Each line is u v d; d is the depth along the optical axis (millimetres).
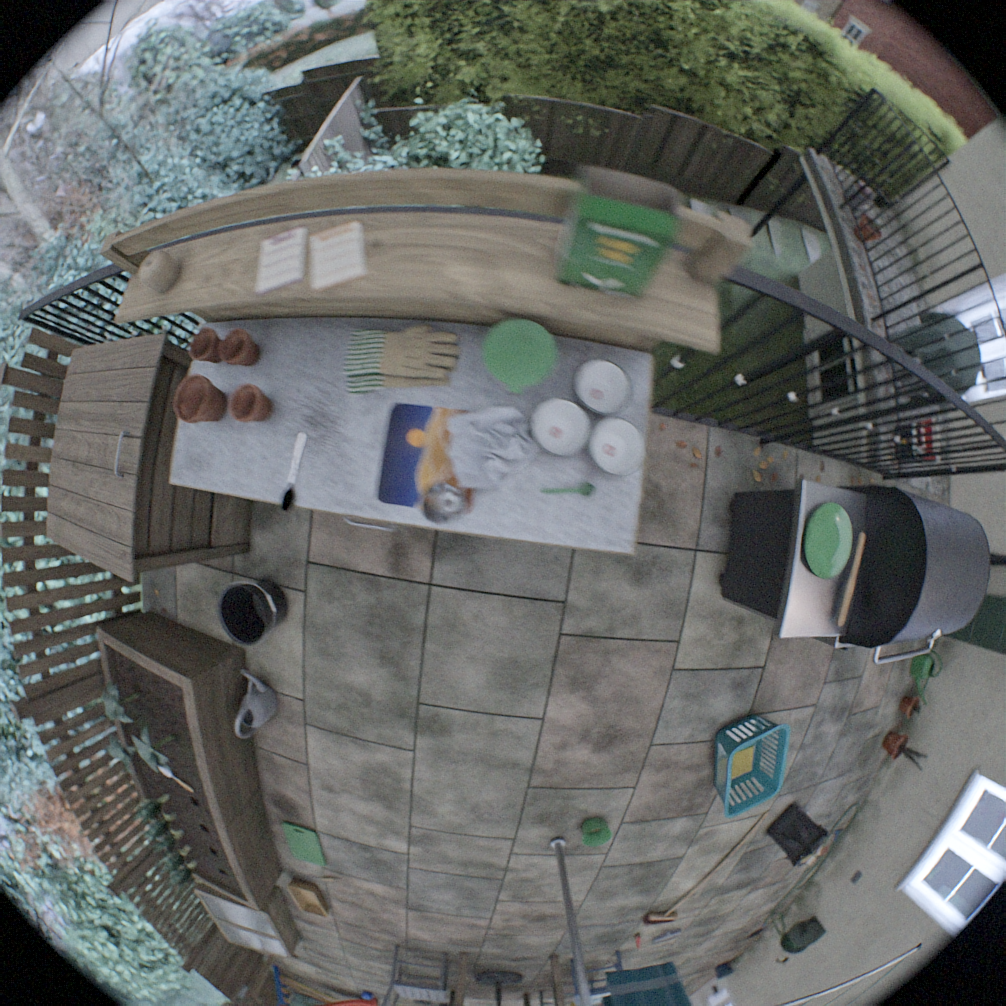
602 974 1602
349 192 415
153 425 982
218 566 1676
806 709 1661
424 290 510
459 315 799
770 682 1666
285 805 1648
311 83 3333
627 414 825
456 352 808
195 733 1203
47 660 839
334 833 1647
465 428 787
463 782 1658
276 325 829
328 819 1649
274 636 1671
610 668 1669
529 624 1673
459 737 1663
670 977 412
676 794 1654
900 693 1657
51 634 901
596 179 345
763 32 1125
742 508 1515
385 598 1675
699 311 510
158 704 1251
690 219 390
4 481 658
